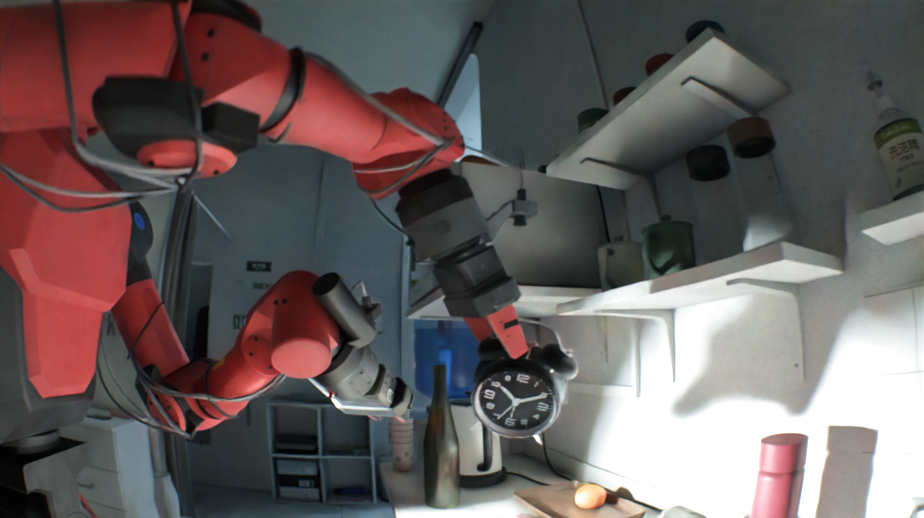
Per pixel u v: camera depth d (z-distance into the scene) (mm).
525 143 1354
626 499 714
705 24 419
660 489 629
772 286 390
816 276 367
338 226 3160
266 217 2987
